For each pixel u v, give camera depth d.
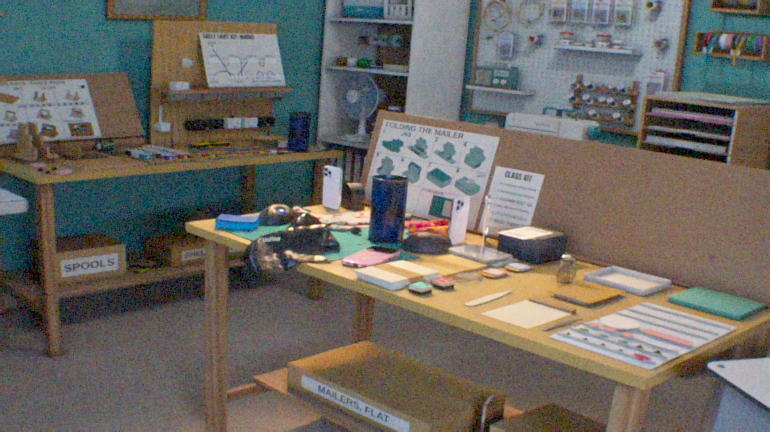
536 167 2.197
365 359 2.497
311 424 2.635
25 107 3.189
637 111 3.476
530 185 2.204
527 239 2.028
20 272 3.366
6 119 3.126
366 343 2.625
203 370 2.995
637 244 1.994
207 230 2.183
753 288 1.801
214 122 3.657
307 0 4.099
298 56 4.161
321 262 1.947
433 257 2.042
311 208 2.504
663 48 3.315
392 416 2.183
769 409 1.113
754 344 1.829
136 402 2.703
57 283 2.956
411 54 3.824
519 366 3.195
